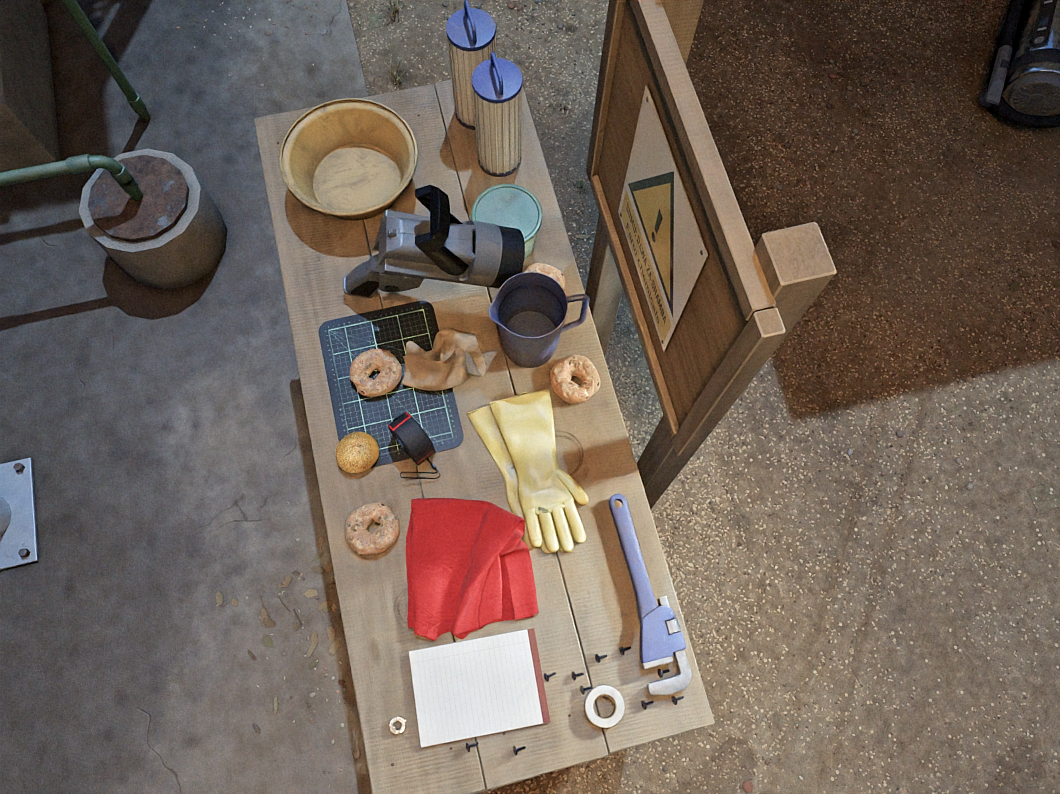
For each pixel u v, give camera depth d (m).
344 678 2.056
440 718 1.337
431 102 1.730
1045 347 2.390
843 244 2.484
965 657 2.109
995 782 2.017
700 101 2.639
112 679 2.044
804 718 2.054
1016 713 2.068
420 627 1.374
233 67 2.636
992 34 2.749
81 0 2.707
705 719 1.353
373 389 1.494
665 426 1.413
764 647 2.106
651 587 1.419
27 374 2.292
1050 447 2.293
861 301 2.425
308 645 2.079
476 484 1.471
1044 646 2.122
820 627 2.125
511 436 1.484
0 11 2.338
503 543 1.397
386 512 1.428
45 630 2.077
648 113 1.066
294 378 2.305
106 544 2.148
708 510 2.216
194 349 2.327
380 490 1.464
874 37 2.735
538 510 1.441
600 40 2.708
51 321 2.344
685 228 1.026
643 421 2.292
